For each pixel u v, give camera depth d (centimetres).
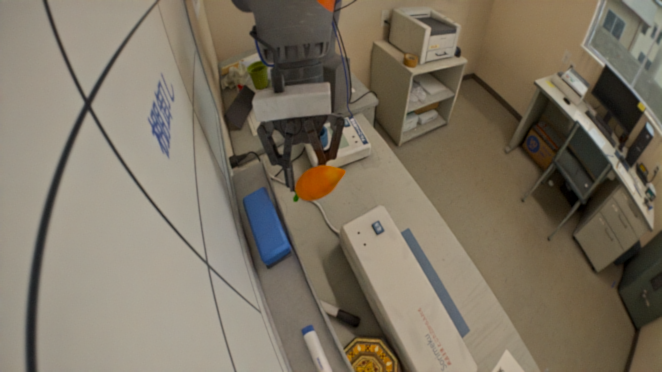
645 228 87.1
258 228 34.0
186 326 9.3
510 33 198.6
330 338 29.8
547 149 186.1
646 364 69.7
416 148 198.7
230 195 36.8
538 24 165.0
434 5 171.4
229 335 14.4
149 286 7.4
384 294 42.3
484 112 235.6
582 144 112.3
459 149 201.8
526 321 126.6
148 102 11.8
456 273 52.7
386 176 66.3
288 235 37.3
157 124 13.0
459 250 55.7
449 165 191.1
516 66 210.3
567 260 148.5
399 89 165.9
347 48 163.8
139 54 10.8
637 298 105.3
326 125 69.2
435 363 36.0
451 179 183.6
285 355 27.4
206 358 9.8
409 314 40.4
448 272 52.8
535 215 169.8
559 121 183.7
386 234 48.5
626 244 105.1
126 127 8.4
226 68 97.4
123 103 8.3
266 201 36.4
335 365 28.1
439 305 41.3
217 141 39.6
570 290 135.4
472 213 168.2
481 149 204.2
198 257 14.6
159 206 10.8
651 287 90.7
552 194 182.8
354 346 39.0
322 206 60.5
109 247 5.4
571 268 144.8
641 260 112.3
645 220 85.6
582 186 129.1
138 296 6.4
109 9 6.2
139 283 6.8
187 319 9.7
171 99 17.3
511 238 158.3
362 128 75.9
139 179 9.1
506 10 189.2
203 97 35.7
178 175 15.4
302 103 25.2
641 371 71.1
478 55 248.7
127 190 7.7
